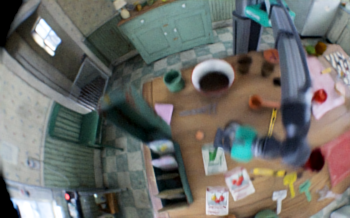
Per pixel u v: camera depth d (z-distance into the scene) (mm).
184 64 1682
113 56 1819
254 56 622
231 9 1647
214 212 368
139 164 1212
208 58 1664
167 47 1645
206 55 1694
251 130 309
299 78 249
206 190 408
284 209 330
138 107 272
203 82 566
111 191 854
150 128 447
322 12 1040
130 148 1301
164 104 578
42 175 328
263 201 361
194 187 419
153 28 1288
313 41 1615
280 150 220
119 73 1896
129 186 1116
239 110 515
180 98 578
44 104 551
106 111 267
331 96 465
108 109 277
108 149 1334
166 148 433
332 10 947
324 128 420
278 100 507
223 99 545
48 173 417
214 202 385
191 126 517
